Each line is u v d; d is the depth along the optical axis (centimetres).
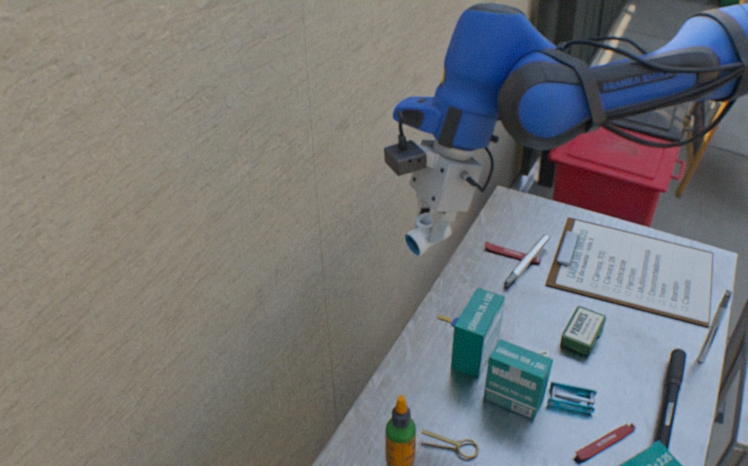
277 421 157.2
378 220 179.2
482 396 109.1
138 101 90.2
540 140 76.1
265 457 156.5
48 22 72.8
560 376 111.7
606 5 403.3
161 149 97.3
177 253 107.4
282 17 115.1
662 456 87.0
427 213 97.0
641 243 137.4
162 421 115.2
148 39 88.4
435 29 178.6
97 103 83.6
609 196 219.0
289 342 151.9
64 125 79.7
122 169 91.1
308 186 140.4
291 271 143.8
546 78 73.3
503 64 82.5
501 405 107.0
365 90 151.6
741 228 282.1
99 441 100.8
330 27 130.4
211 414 129.6
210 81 103.0
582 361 114.1
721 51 72.0
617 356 114.6
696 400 106.1
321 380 174.2
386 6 149.2
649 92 72.7
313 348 164.4
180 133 100.1
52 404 89.6
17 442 84.8
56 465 92.9
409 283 216.5
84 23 77.7
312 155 138.3
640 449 99.5
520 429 103.7
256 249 128.8
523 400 103.6
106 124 86.1
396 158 86.9
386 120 166.3
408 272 212.6
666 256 134.0
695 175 314.9
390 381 112.1
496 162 274.8
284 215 134.9
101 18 79.9
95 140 85.1
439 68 189.0
